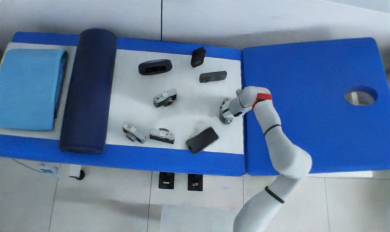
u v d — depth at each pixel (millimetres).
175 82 1406
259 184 1925
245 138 1334
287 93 1361
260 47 1501
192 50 1497
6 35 1617
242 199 1873
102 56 1324
